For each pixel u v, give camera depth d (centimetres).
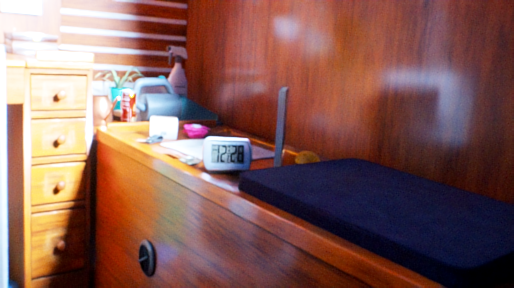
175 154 156.1
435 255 81.9
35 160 163.7
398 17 146.0
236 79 207.6
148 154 144.8
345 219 95.2
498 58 124.3
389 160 150.8
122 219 162.3
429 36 138.6
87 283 182.2
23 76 157.4
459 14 131.6
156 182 143.1
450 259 80.6
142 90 231.7
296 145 181.8
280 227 101.7
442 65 136.0
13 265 180.0
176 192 134.6
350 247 89.2
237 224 114.0
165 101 196.9
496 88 125.1
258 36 195.4
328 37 167.3
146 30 227.3
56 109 166.5
